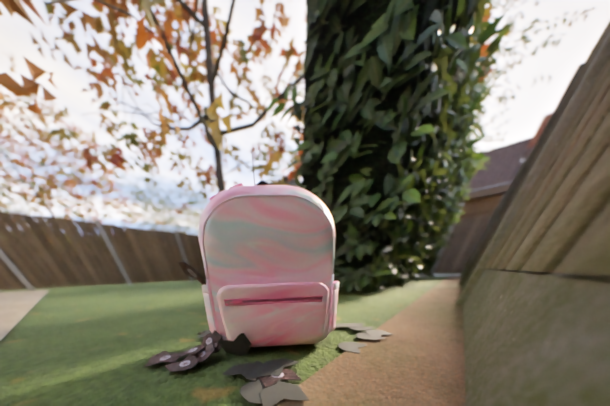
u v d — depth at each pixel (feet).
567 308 0.542
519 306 0.881
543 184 1.675
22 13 4.491
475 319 1.677
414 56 2.940
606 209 0.562
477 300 2.079
